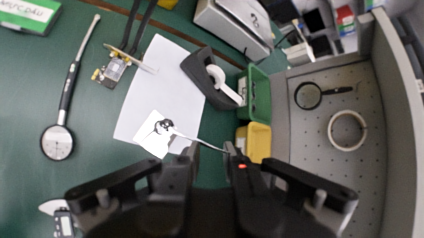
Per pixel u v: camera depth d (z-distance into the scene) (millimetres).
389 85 141
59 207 124
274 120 420
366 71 218
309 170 313
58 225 111
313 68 330
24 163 103
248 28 338
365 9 1058
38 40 117
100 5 195
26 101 111
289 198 61
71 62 160
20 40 97
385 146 173
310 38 2105
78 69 164
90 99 184
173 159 85
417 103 82
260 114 448
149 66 256
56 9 122
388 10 1021
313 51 2223
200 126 325
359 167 213
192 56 262
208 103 346
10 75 93
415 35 81
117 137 210
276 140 403
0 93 84
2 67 84
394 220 100
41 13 106
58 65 145
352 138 239
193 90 320
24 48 103
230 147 111
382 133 182
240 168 64
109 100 206
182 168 64
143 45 249
